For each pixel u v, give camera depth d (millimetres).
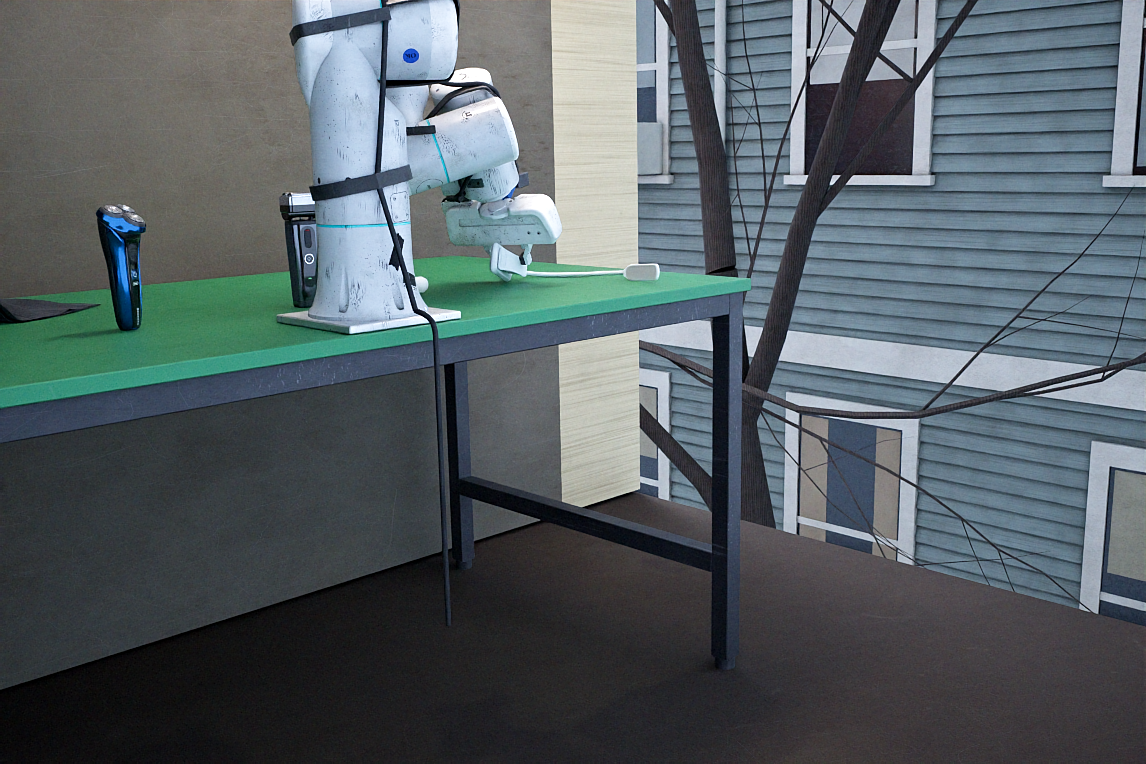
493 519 2823
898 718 1904
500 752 1821
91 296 1899
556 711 1952
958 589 2454
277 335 1436
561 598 2449
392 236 1456
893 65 5292
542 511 2390
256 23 2219
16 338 1455
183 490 2239
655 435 6967
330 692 2037
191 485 2250
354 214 1459
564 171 2838
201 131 2170
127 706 1998
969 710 1926
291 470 2404
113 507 2145
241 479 2325
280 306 1720
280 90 2273
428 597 2469
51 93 1972
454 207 1935
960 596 2416
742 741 1840
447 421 2577
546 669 2112
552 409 2916
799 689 2014
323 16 1405
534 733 1879
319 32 1404
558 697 2002
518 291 1850
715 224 6427
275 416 2361
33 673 2080
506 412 2807
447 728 1901
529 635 2263
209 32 2155
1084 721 1880
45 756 1833
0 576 2017
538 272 2046
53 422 1181
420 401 2618
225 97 2194
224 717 1952
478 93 1761
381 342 1446
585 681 2061
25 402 1149
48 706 2002
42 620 2079
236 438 2305
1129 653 2128
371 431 2534
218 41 2170
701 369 5990
